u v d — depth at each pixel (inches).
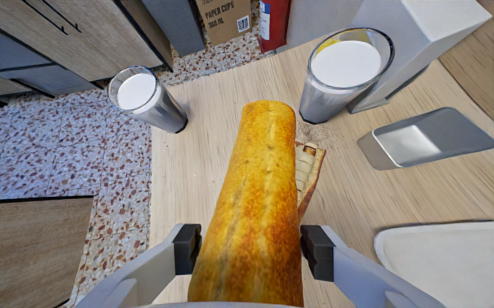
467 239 8.77
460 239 8.79
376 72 7.64
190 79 62.80
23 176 62.70
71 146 63.49
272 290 2.78
